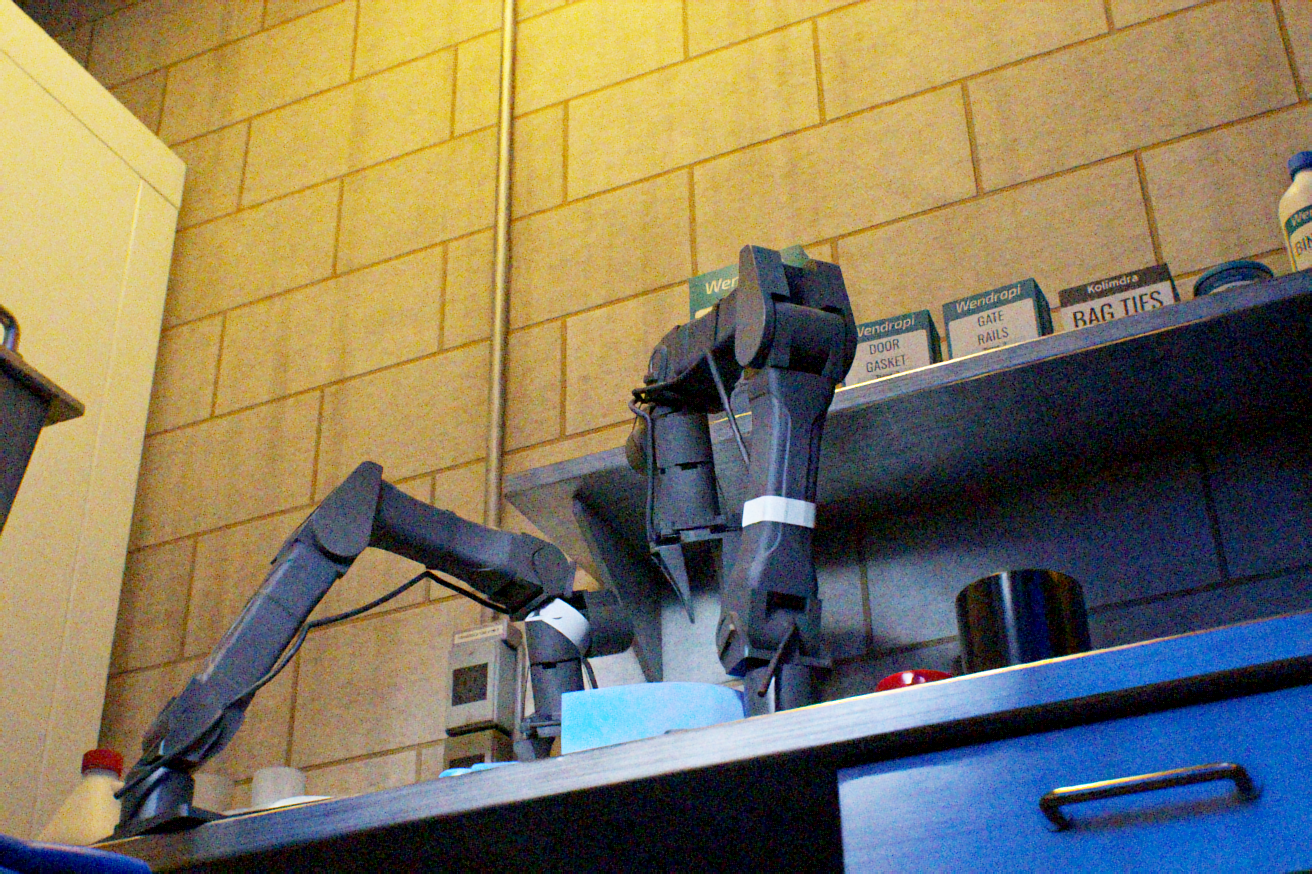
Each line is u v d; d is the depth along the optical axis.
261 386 2.766
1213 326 1.840
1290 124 2.201
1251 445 2.024
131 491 2.730
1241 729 1.240
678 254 2.528
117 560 2.661
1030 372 1.907
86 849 1.336
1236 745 1.236
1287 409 1.979
